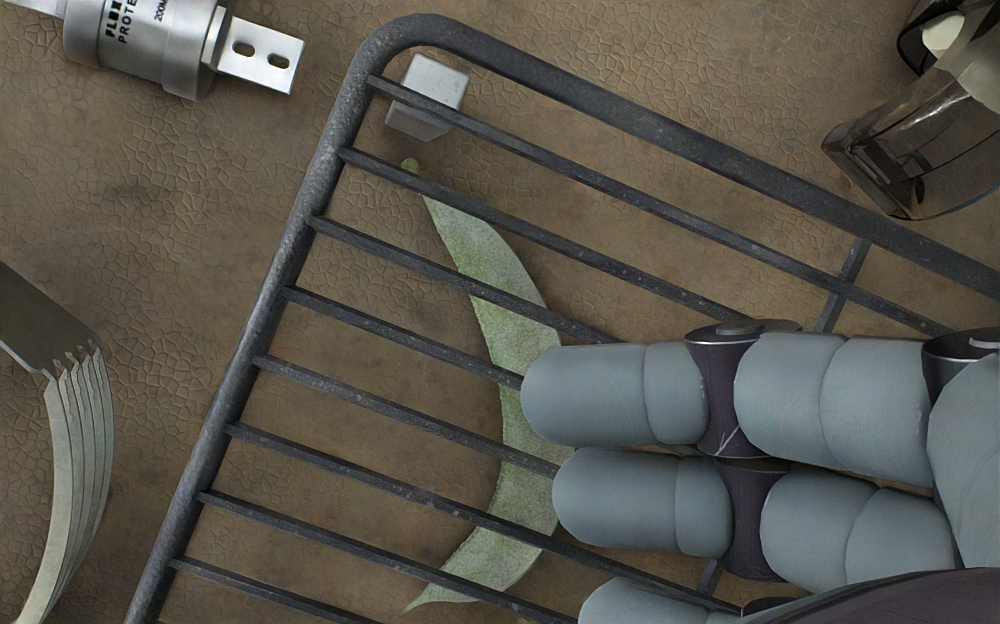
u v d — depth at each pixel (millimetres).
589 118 254
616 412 121
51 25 234
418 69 190
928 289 272
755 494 124
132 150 240
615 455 135
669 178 258
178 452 251
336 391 192
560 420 124
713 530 127
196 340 248
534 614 203
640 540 132
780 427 108
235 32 223
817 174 263
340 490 258
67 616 253
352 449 257
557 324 196
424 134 223
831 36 259
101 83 237
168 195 242
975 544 62
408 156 249
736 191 261
